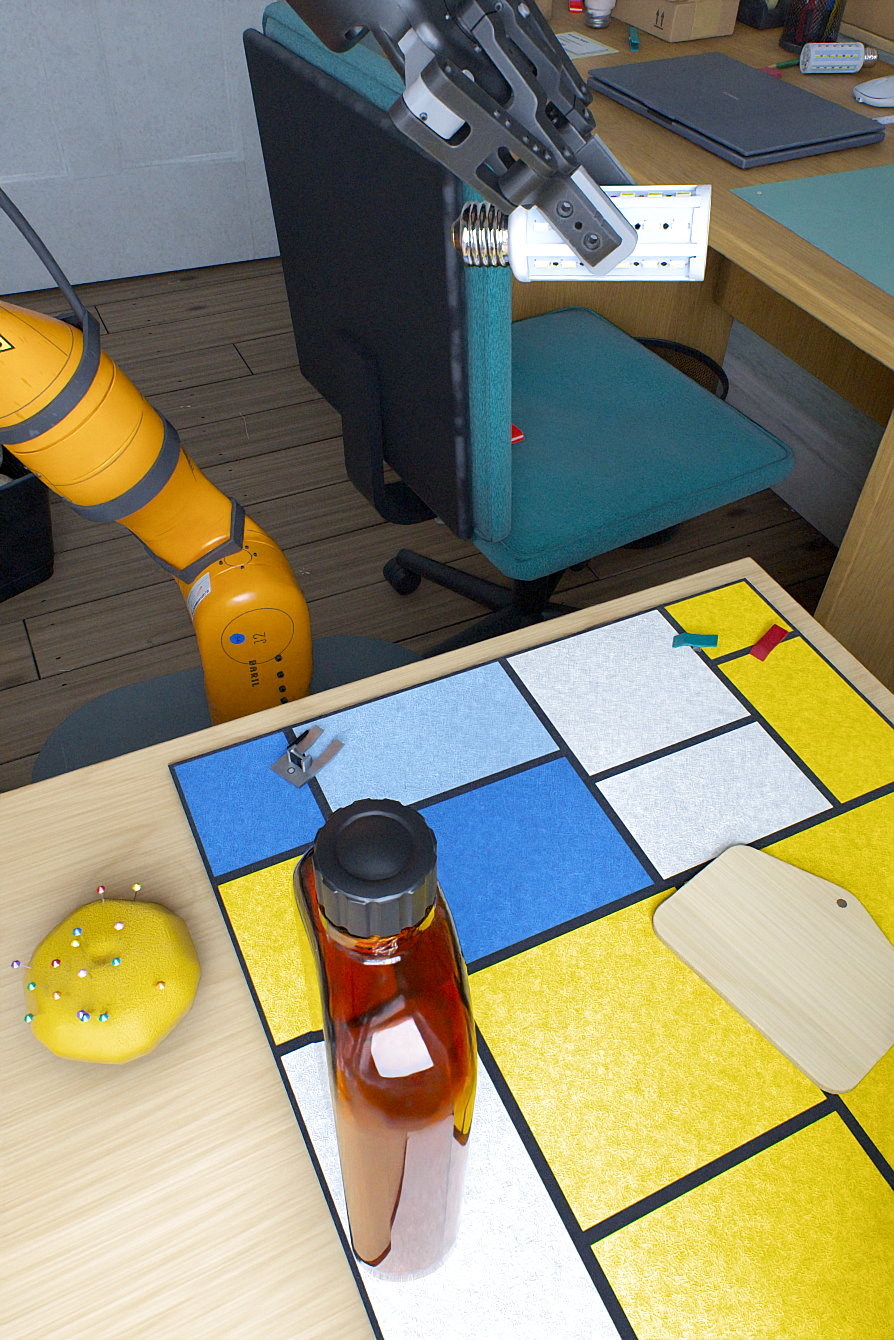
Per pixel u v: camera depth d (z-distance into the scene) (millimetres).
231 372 2244
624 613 642
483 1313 372
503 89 375
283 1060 434
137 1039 415
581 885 498
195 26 2228
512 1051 440
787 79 1412
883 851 518
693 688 593
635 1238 390
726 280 1844
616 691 590
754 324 1811
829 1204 401
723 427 1303
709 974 462
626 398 1351
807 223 1067
